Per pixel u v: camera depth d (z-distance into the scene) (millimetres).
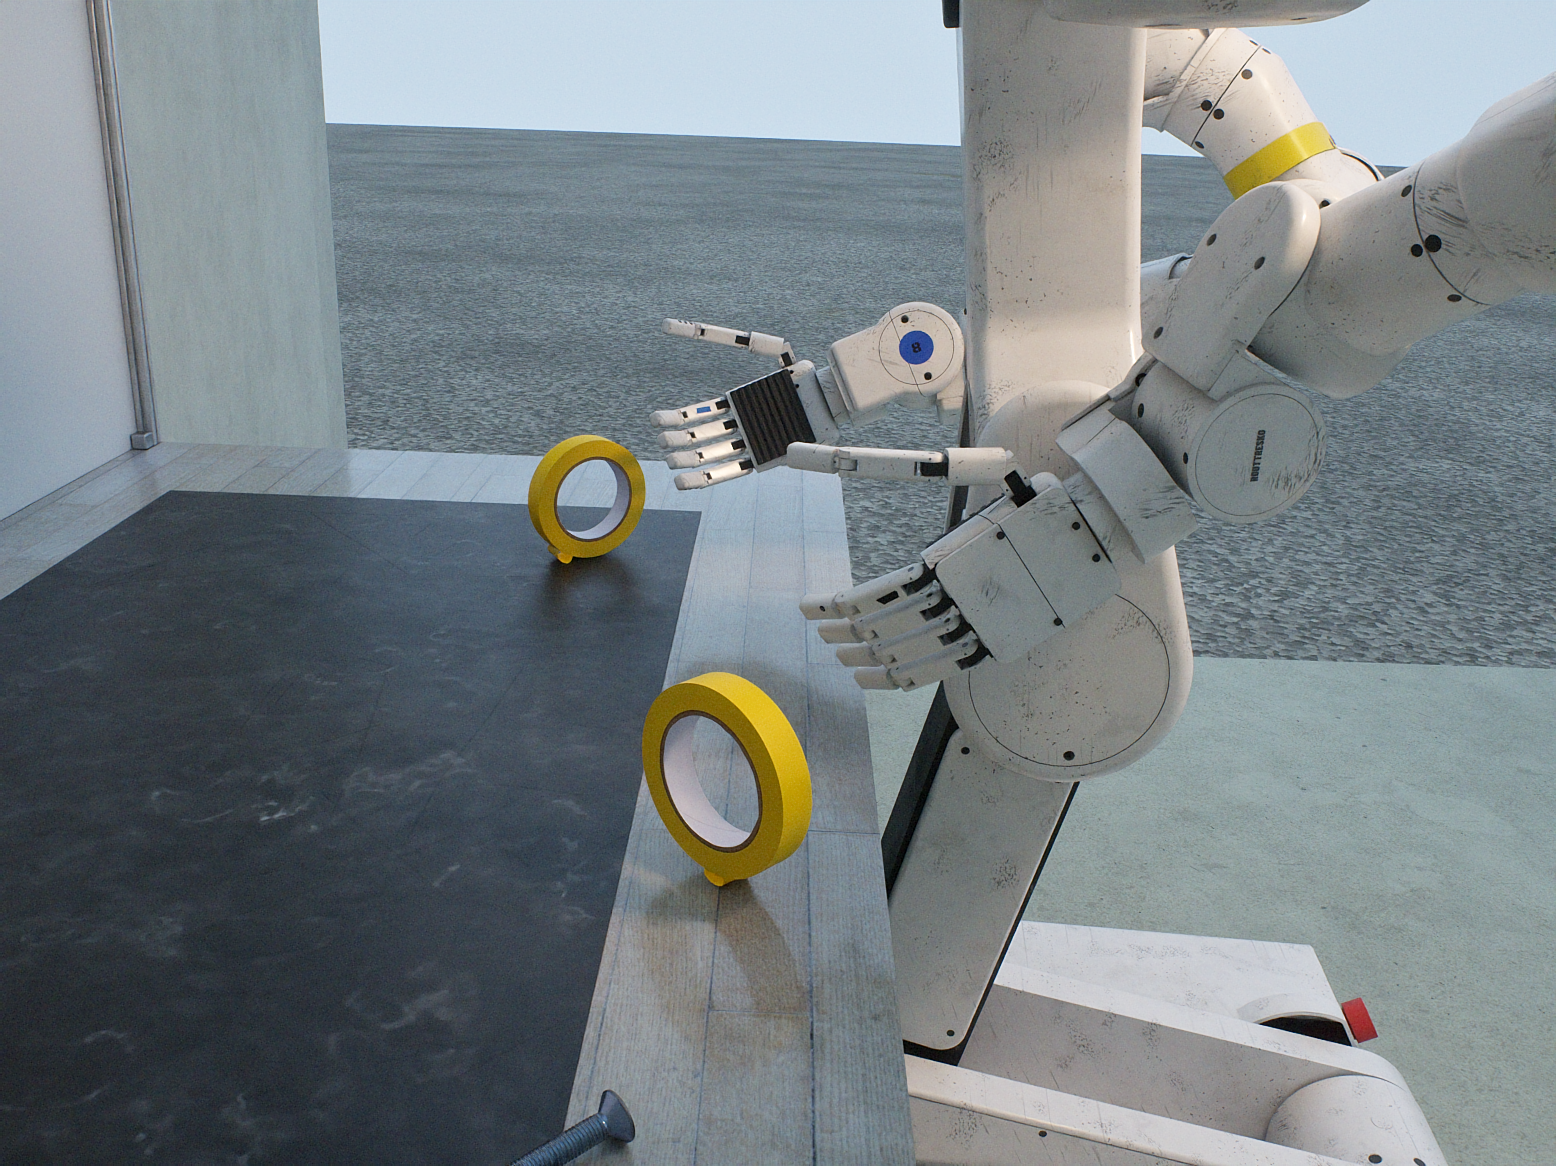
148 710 941
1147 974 1242
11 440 1334
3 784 835
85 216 1456
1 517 1322
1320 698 2761
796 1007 665
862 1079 617
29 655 1020
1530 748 2573
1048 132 784
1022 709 859
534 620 1125
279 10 2294
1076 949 1275
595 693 996
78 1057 607
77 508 1367
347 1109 584
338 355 2699
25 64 1324
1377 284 621
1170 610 826
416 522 1360
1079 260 811
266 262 2287
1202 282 693
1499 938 1969
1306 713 2689
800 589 1222
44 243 1377
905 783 1042
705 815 776
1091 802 2316
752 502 1473
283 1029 632
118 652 1032
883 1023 655
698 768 895
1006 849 955
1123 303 817
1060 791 935
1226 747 2534
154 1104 582
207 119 2019
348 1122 577
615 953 701
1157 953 1273
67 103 1407
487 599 1167
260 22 2211
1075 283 815
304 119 2443
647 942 711
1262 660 2940
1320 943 1944
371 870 762
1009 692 856
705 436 1214
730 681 733
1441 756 2528
